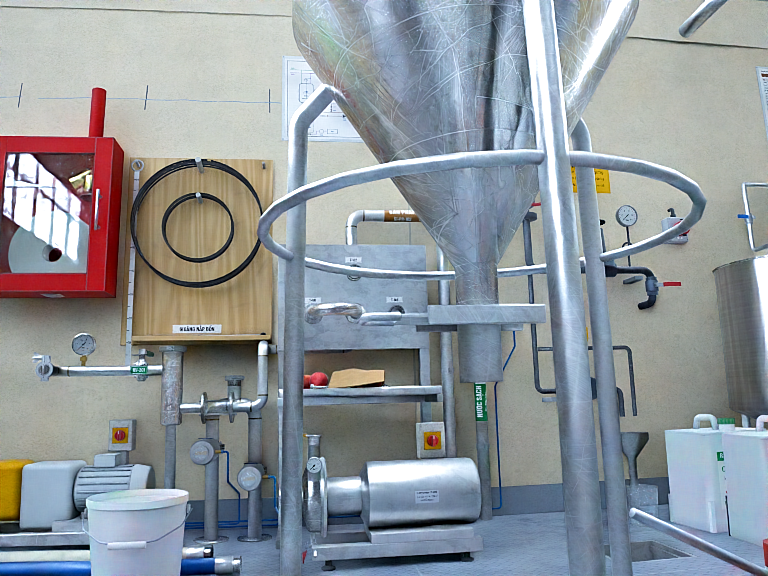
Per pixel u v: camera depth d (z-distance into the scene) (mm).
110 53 2805
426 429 2171
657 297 2950
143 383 2570
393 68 696
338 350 2621
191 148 2776
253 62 2890
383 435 2663
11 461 2218
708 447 2209
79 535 2122
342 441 2636
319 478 1942
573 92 725
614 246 2967
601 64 753
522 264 2888
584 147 952
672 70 3195
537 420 2765
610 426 884
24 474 2179
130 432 2407
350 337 2578
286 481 813
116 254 2623
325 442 2626
